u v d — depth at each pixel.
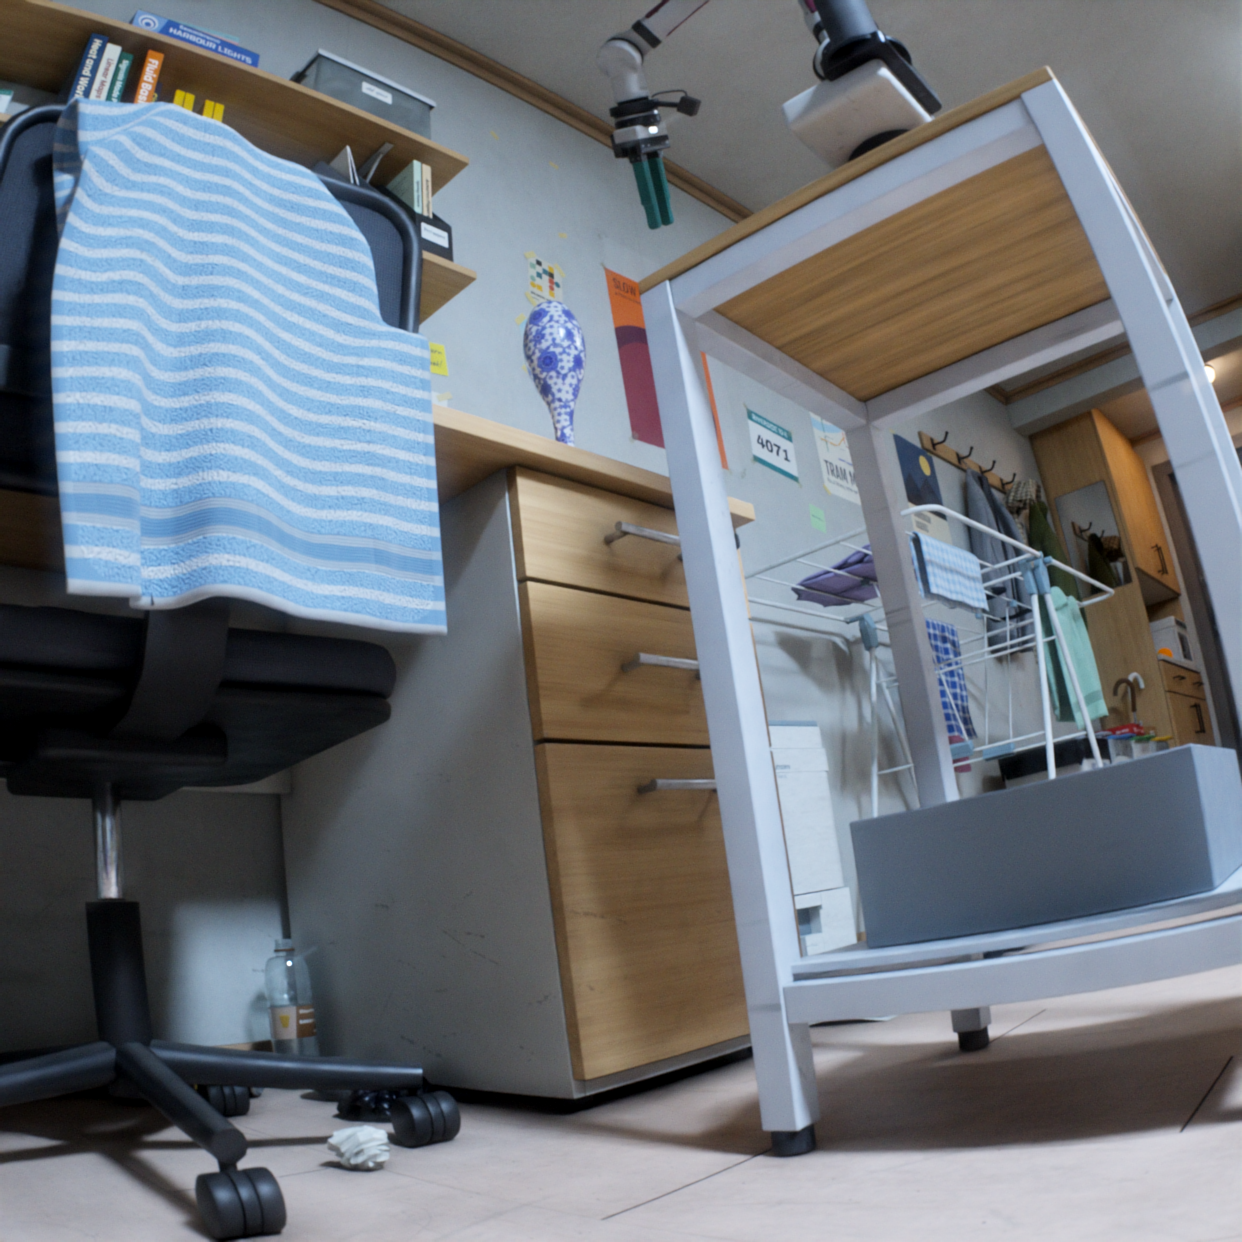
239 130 1.650
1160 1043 0.742
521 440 1.079
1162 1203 0.386
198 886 1.305
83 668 0.667
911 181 0.711
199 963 1.268
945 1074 0.853
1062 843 0.635
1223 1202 0.353
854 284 0.900
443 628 0.823
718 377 2.680
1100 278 0.908
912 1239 0.446
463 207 2.132
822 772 1.769
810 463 2.908
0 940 1.072
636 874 1.051
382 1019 1.167
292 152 1.741
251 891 1.361
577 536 1.139
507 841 1.034
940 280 0.903
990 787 3.192
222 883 1.333
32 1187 0.598
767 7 2.222
